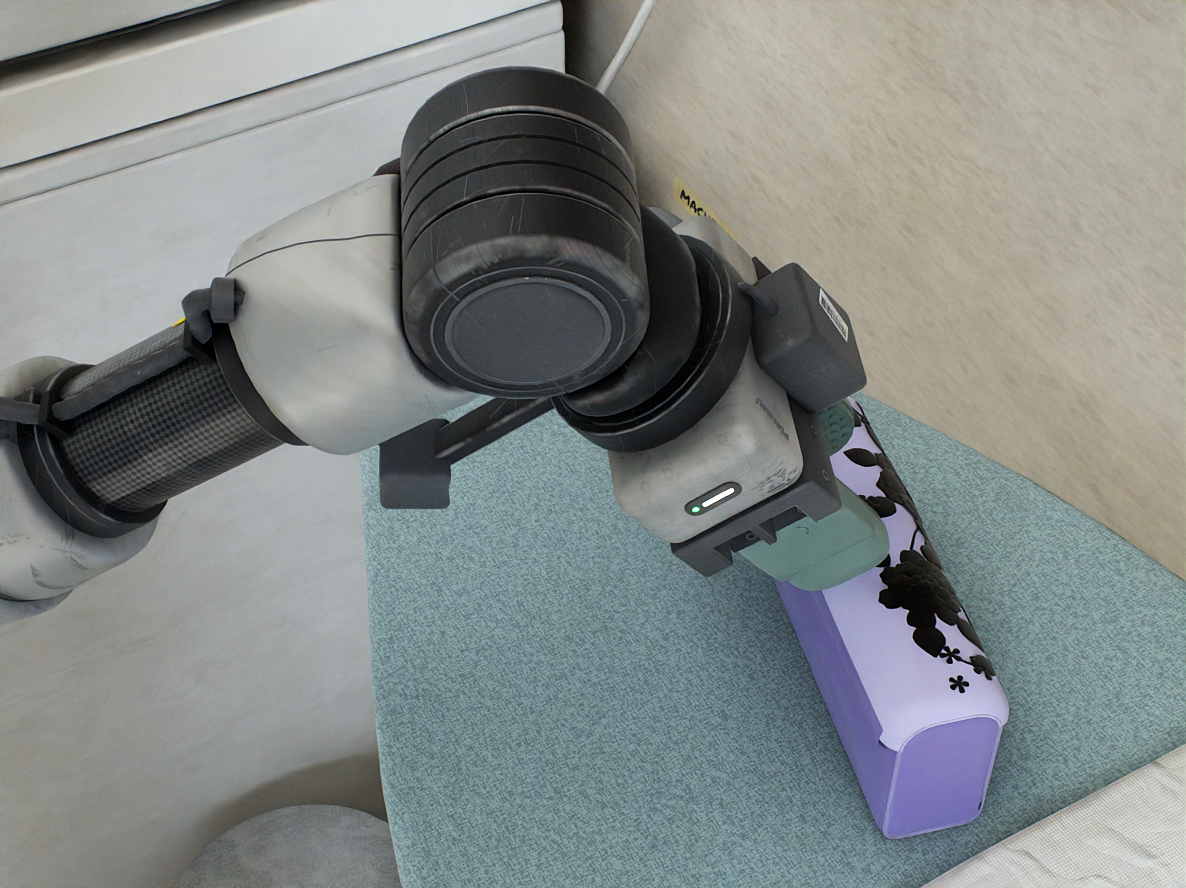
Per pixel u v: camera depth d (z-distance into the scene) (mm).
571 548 766
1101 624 738
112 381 549
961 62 870
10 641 1210
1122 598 748
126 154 1022
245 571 1283
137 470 561
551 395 526
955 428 988
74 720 1289
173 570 1246
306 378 517
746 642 731
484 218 481
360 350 509
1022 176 859
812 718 705
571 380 521
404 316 499
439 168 500
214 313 520
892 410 825
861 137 968
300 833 1373
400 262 519
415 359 513
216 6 1021
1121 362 843
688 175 1162
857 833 670
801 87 1004
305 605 1339
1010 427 941
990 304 918
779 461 544
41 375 589
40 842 1353
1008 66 840
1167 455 839
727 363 540
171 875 1461
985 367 942
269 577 1300
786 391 569
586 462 801
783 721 704
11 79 970
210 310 521
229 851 1369
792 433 555
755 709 708
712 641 732
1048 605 745
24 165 998
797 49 994
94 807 1360
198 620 1290
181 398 546
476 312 489
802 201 1046
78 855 1385
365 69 1069
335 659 1396
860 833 670
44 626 1217
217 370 540
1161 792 678
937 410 998
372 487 791
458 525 775
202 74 1015
